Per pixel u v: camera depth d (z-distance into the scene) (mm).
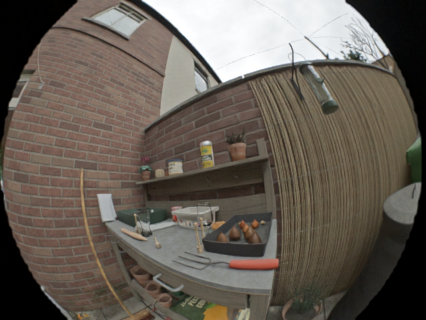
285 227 510
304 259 421
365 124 275
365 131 289
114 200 799
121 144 958
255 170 615
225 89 786
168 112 1020
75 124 526
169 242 417
